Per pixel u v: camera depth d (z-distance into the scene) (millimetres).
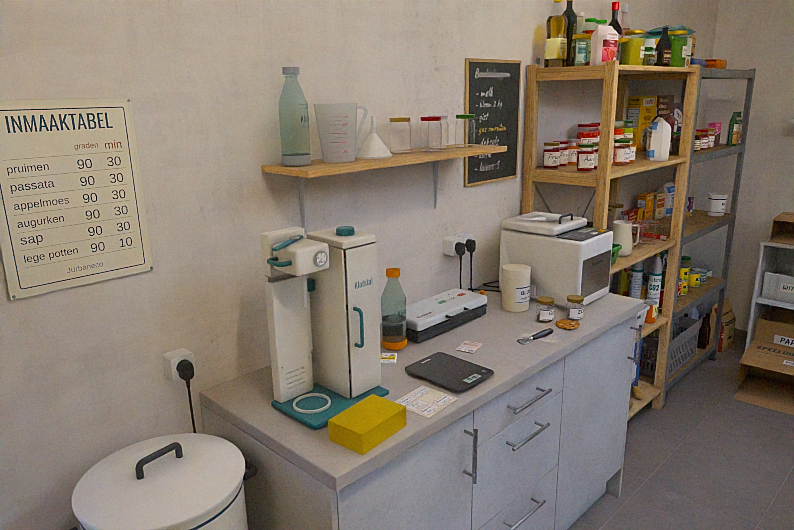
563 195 3014
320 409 1576
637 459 2954
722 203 3670
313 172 1617
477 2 2299
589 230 2385
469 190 2470
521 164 2703
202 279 1688
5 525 1437
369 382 1676
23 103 1299
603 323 2191
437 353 1919
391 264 2221
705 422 3269
